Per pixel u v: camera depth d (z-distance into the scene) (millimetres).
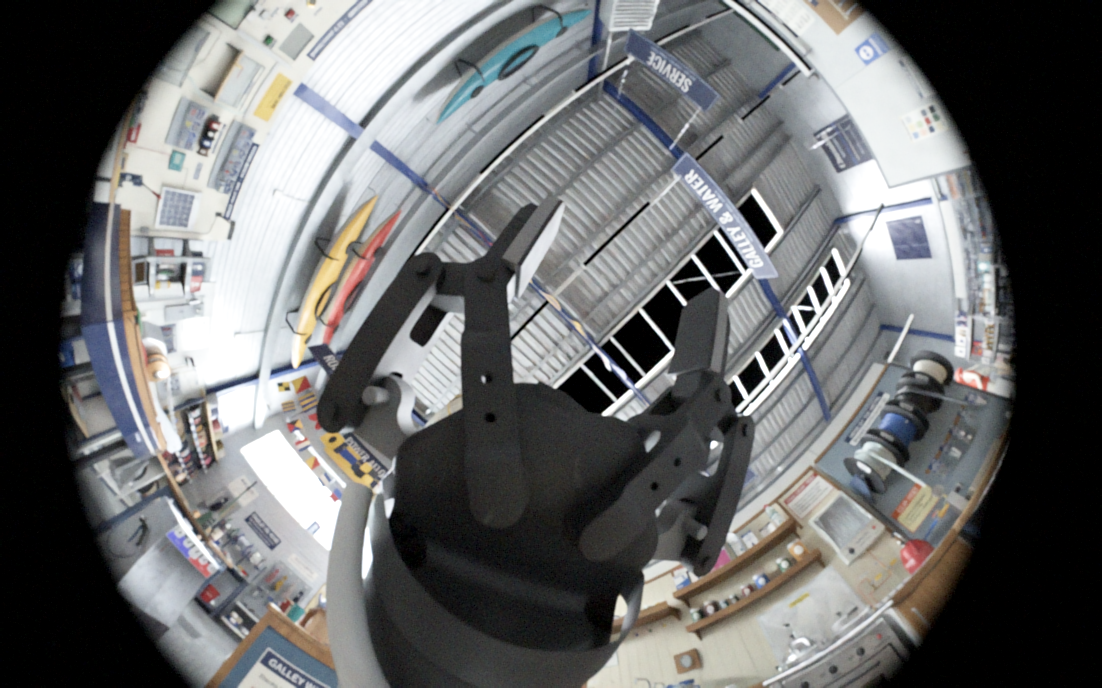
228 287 1600
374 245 3126
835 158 2472
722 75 2966
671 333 5219
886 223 2124
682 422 55
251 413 3117
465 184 4365
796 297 4528
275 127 967
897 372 664
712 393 61
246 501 2316
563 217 4677
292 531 2745
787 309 4653
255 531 2127
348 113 1479
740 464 57
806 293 4419
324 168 1813
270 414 3768
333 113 1287
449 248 4892
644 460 52
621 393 5698
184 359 1224
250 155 871
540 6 1283
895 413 522
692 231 4564
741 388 5287
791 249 4398
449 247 4885
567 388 5798
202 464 1737
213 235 996
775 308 4739
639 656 894
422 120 2306
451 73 1873
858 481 606
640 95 3527
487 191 4480
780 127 3077
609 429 56
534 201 4554
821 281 4232
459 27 1282
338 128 1542
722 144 3738
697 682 519
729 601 845
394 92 1597
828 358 4632
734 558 975
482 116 2967
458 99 1995
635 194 4286
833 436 1006
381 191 2876
